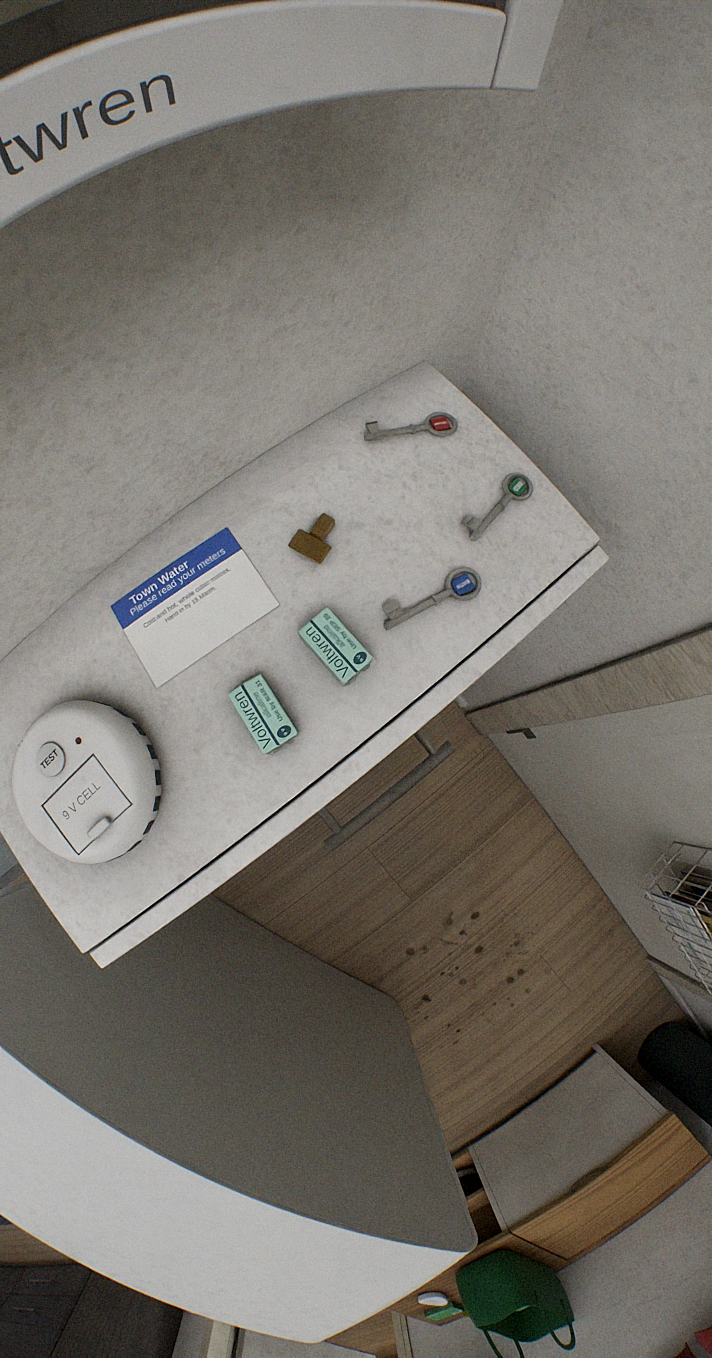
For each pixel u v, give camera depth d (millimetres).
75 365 190
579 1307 406
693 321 227
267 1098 528
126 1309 652
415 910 1214
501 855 1242
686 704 506
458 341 398
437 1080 1123
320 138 143
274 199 168
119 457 269
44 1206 297
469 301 345
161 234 154
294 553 360
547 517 372
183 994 685
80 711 303
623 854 947
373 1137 529
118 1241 293
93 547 324
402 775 1271
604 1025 1154
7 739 331
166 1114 402
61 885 315
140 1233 301
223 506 365
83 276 150
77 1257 276
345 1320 270
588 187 204
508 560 365
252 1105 497
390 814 1254
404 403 386
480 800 1266
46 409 199
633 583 475
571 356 345
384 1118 591
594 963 1191
